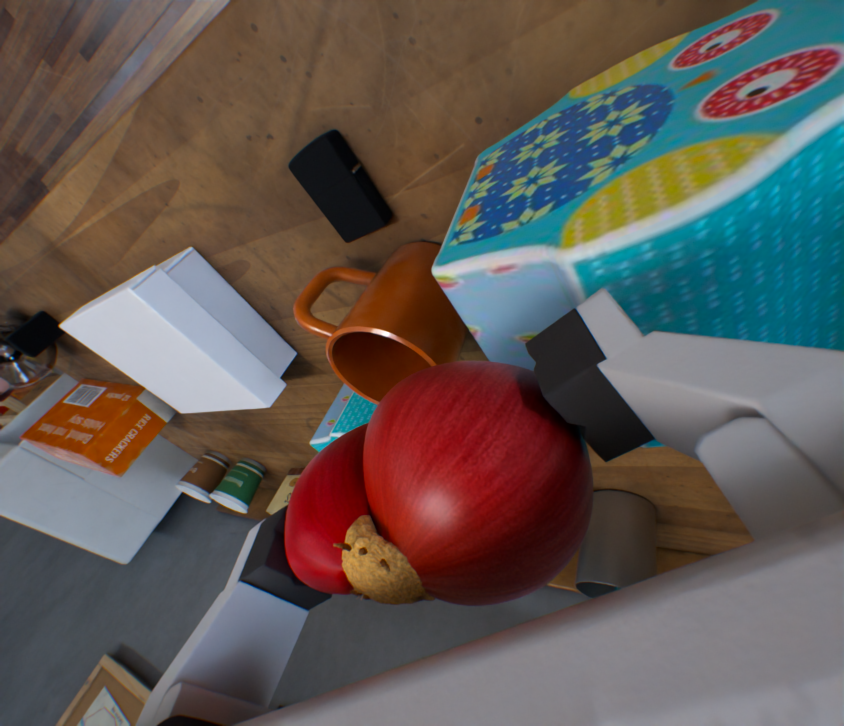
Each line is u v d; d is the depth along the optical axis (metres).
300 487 0.080
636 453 0.360
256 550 0.088
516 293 0.113
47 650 0.932
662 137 0.101
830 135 0.076
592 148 0.120
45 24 1.212
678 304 0.092
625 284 0.091
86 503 0.859
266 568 0.082
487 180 0.151
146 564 0.974
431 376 0.067
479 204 0.139
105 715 0.711
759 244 0.084
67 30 1.203
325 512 0.071
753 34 0.113
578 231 0.093
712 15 0.145
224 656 0.080
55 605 1.040
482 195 0.143
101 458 0.608
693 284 0.089
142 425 0.658
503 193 0.134
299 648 0.636
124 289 0.301
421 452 0.057
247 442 0.712
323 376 0.440
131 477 0.930
